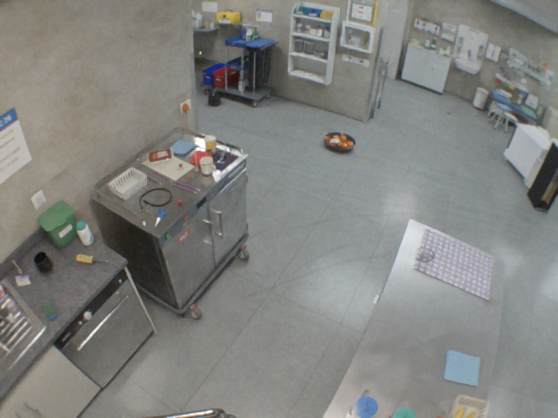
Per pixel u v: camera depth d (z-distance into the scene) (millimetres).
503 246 3071
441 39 5533
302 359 2248
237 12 4471
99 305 1621
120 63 1805
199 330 2376
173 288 2066
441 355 1397
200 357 2220
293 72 4572
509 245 3083
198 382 2081
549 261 2908
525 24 4205
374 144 4300
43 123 1491
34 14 1106
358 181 3707
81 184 1928
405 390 1281
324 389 2081
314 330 2419
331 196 3501
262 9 4318
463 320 1533
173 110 2459
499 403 1856
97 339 1685
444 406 1201
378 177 3783
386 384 1309
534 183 3583
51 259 1639
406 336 1484
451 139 4634
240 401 2002
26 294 1451
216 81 4930
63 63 1435
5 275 1514
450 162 4153
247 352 2273
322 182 3659
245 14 4494
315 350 2301
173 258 1939
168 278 2005
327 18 3768
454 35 5315
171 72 2251
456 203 3537
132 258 2137
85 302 1478
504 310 2493
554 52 4125
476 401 1139
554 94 4653
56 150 1649
